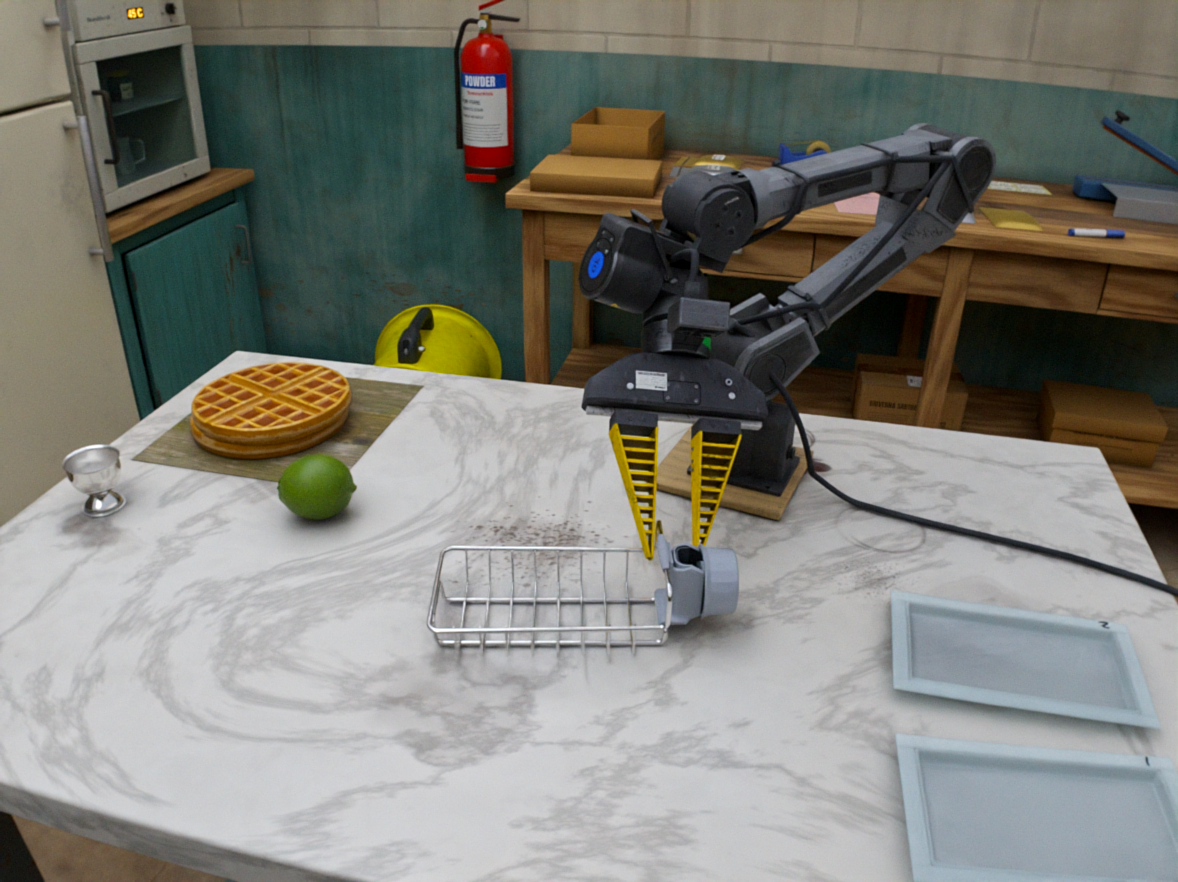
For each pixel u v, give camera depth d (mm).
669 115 2606
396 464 974
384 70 2719
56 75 1930
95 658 700
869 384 2402
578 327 2881
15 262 1897
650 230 805
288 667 700
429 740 640
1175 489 2213
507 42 2607
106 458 894
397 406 1090
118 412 2294
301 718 654
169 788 593
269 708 662
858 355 2560
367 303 3104
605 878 545
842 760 628
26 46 1832
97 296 2166
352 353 3209
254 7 2710
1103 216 2145
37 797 585
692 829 577
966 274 2032
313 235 3028
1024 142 2424
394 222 2945
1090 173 2419
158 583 786
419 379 1158
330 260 3058
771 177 819
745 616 765
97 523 864
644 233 777
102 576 792
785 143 2572
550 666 709
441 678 695
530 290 2285
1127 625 753
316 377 1066
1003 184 2388
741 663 715
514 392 1130
